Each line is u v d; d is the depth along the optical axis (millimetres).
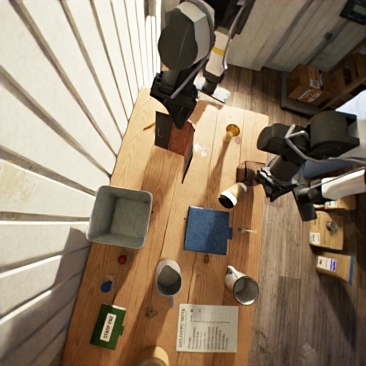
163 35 220
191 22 200
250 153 729
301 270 1464
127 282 569
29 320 327
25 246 286
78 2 271
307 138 327
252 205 673
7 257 251
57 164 330
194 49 219
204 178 683
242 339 556
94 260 576
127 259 570
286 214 1576
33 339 349
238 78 1920
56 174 343
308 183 1676
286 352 1293
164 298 568
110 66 462
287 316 1362
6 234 242
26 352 329
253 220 659
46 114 278
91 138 443
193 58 228
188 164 396
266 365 1259
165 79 335
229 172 699
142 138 701
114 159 656
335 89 1784
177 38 217
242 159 718
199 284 588
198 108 760
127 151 681
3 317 265
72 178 395
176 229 626
